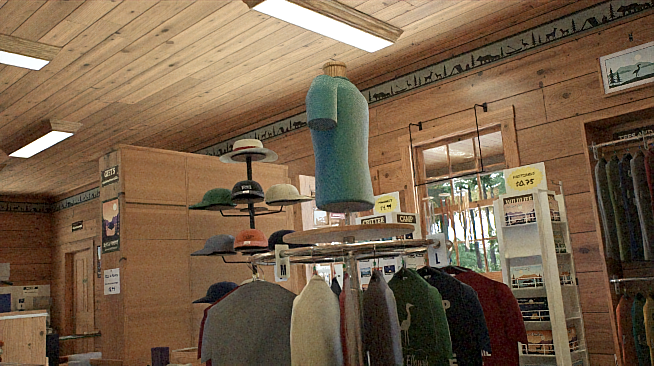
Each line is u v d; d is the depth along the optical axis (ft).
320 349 6.547
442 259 7.180
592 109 14.068
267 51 16.232
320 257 8.403
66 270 32.721
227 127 23.163
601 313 13.604
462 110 16.455
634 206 12.264
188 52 15.896
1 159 25.292
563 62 14.623
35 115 20.006
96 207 30.798
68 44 14.865
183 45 15.438
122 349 10.058
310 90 7.651
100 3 12.987
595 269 13.762
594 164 13.251
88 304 31.462
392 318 5.999
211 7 13.545
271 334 7.381
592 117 14.055
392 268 10.086
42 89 17.726
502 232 9.036
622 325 11.969
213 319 7.146
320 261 9.250
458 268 7.521
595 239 13.809
